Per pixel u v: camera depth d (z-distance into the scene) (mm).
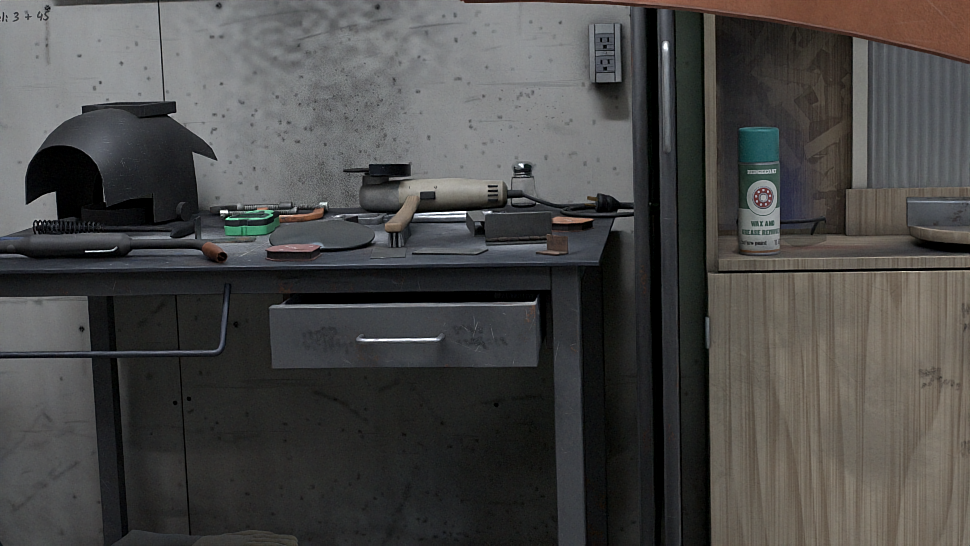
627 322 3057
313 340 2247
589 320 2964
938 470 2589
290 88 3065
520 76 3012
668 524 2312
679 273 3032
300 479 3177
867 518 2613
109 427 3102
